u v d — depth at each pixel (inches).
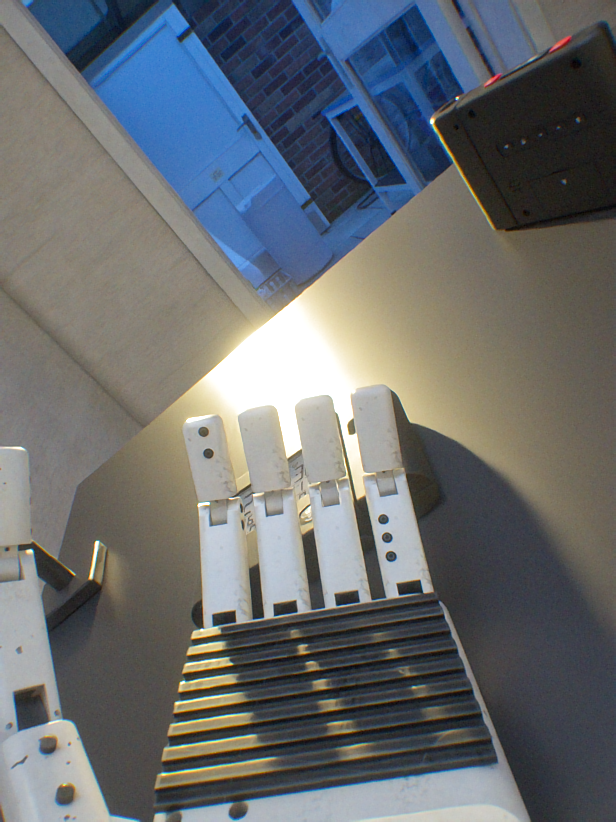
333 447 8.27
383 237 26.19
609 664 6.97
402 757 5.01
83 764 5.65
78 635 16.57
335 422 8.27
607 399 10.16
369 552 11.21
